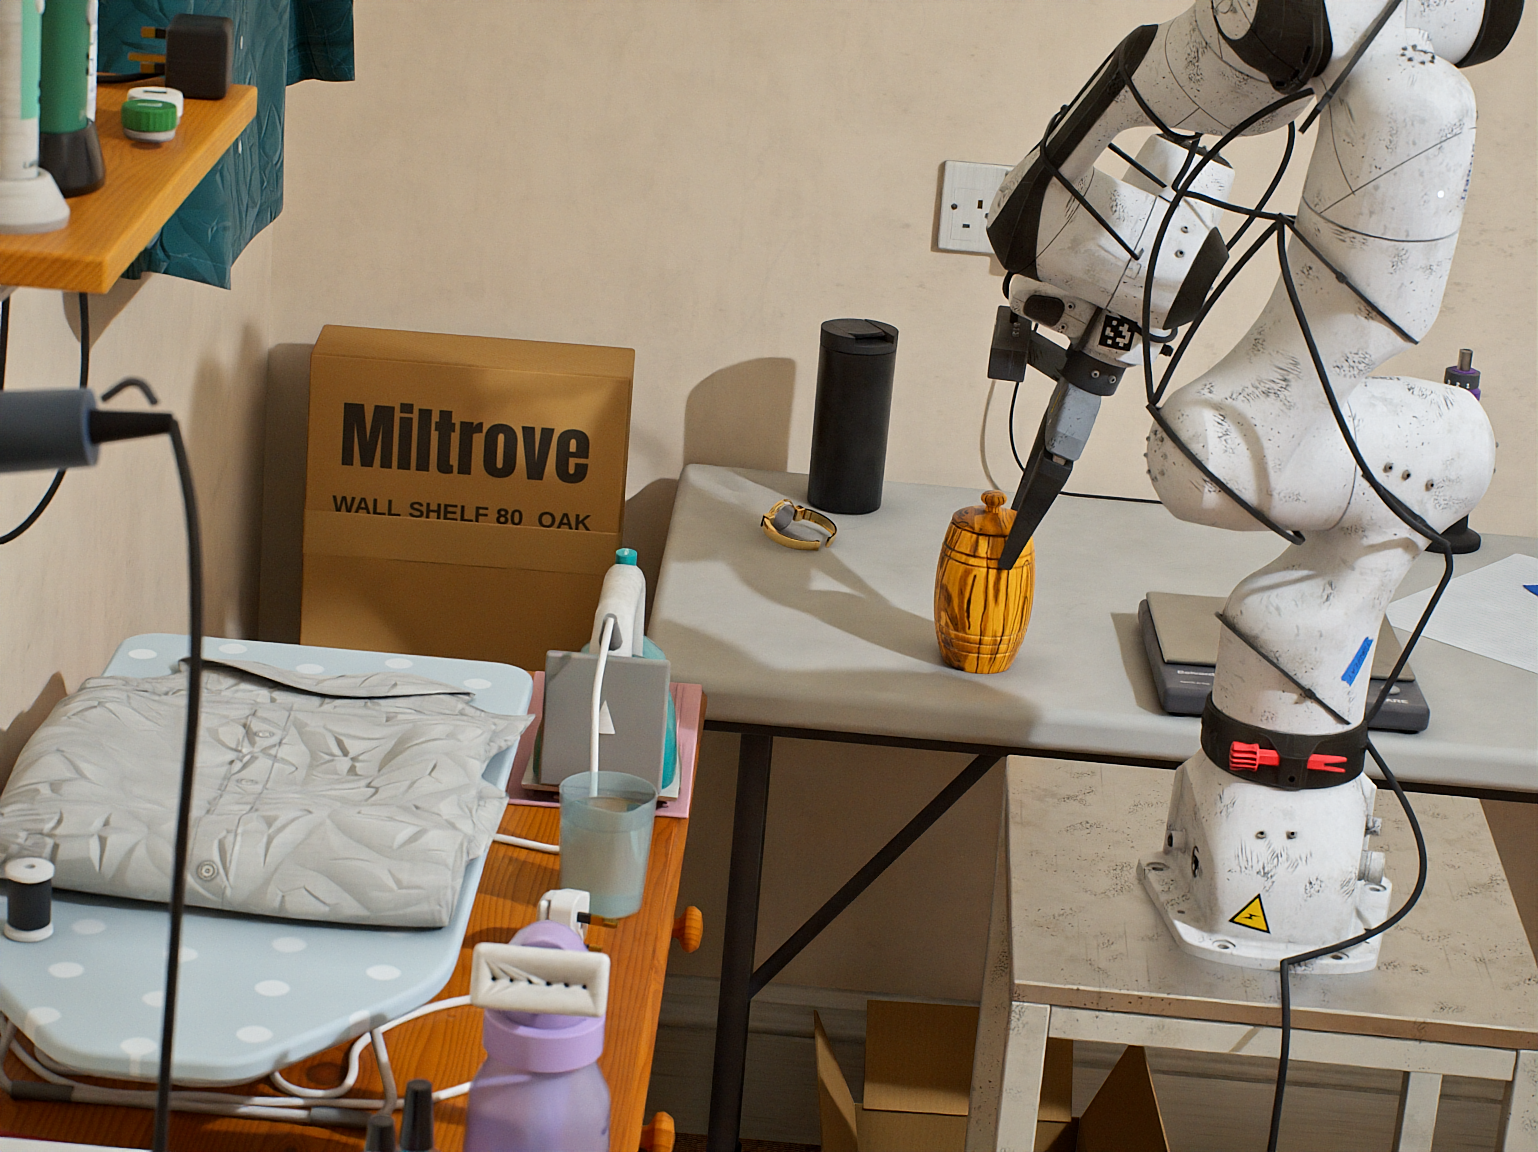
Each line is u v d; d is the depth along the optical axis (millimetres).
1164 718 2959
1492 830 3639
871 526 3367
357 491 3415
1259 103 2601
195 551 1450
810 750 3638
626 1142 2187
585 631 3461
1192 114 2636
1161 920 2600
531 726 2792
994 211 2804
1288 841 2556
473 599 3450
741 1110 3748
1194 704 2953
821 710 2959
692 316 3495
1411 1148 2948
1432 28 2444
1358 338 2462
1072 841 2724
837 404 3359
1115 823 2764
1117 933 2573
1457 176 2420
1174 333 2918
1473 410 2562
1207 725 2622
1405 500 2539
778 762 3643
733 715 2964
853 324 3381
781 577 3210
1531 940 3676
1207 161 2599
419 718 2443
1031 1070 2507
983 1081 2947
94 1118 2156
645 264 3480
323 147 3454
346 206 3472
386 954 2151
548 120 3437
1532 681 3112
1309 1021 2484
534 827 2618
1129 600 3227
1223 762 2599
